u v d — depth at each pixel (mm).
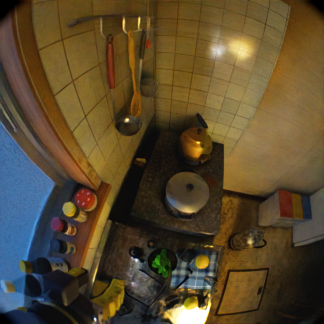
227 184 1452
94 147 371
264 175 1157
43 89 153
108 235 518
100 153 411
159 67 641
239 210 1468
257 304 781
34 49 89
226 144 992
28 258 224
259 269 1052
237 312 770
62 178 413
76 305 54
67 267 271
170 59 589
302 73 364
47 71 139
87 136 326
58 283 54
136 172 819
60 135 237
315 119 517
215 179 772
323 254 894
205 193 581
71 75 199
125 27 270
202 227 628
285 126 685
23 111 173
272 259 1095
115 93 392
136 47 390
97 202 422
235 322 684
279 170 1034
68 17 99
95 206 409
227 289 969
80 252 326
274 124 713
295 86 450
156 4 323
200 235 715
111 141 463
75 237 350
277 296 773
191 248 577
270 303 738
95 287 380
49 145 266
